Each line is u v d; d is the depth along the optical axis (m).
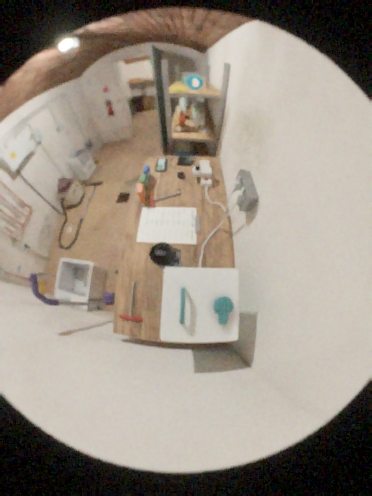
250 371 0.289
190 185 0.848
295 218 0.252
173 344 0.610
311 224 0.201
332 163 0.122
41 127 0.921
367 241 0.074
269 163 0.335
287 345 0.205
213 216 0.757
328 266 0.153
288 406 0.077
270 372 0.217
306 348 0.147
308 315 0.177
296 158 0.216
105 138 2.574
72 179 1.676
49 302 0.410
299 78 0.078
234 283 0.333
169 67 1.158
